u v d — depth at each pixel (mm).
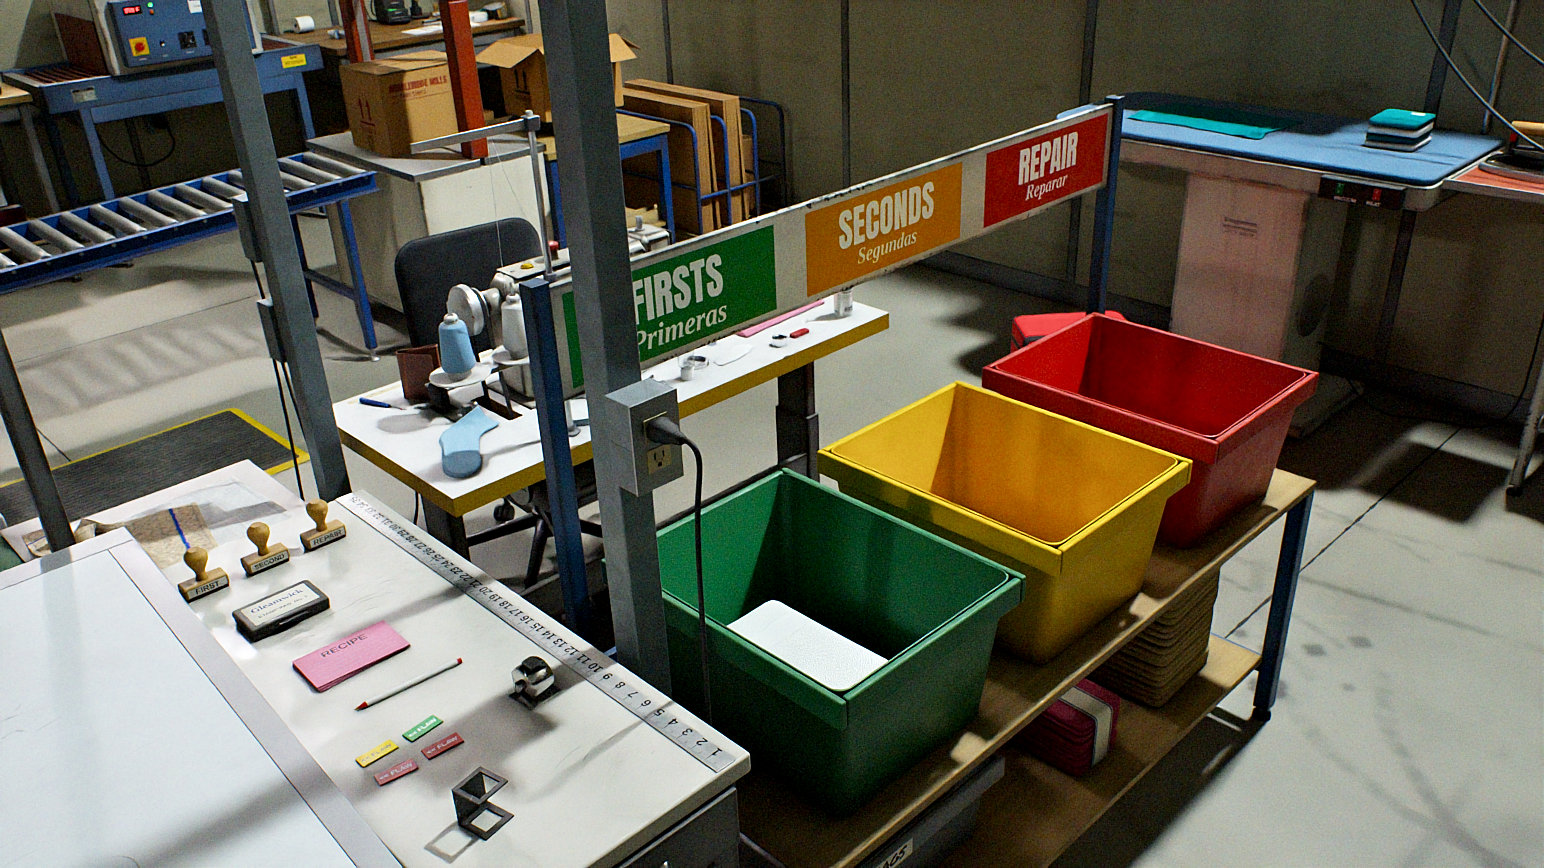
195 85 5872
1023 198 2356
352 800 1364
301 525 1904
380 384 4576
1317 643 2981
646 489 1435
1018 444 2289
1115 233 4737
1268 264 3838
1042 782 2361
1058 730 2356
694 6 5987
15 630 1486
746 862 2080
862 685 1563
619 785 1368
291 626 1665
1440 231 3891
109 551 1614
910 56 5149
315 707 1510
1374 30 3825
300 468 4001
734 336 2859
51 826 1267
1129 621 2085
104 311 5391
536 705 1492
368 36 4962
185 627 1512
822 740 1630
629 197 5910
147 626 1509
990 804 2315
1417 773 2580
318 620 1675
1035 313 4947
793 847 1663
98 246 3962
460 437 2428
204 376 4707
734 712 1780
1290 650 2961
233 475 2566
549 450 1733
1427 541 3360
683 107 5395
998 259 5188
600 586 2810
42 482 1647
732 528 2012
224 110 6720
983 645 1790
